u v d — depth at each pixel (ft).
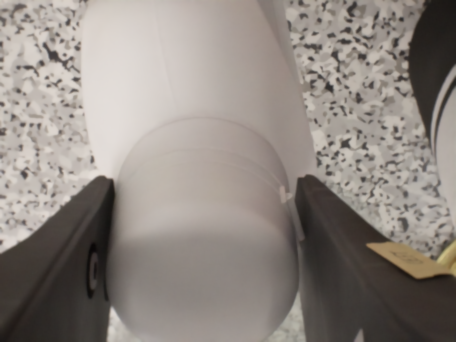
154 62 0.482
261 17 0.515
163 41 0.484
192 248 0.400
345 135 1.021
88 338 0.404
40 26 0.950
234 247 0.400
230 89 0.482
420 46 0.917
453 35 0.841
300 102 0.521
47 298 0.310
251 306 0.416
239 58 0.489
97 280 0.427
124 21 0.500
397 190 1.058
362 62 0.979
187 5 0.495
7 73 0.975
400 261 0.333
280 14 0.611
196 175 0.420
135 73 0.485
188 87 0.478
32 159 1.026
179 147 0.445
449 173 0.749
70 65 0.973
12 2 0.937
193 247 0.399
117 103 0.490
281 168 0.474
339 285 0.363
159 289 0.410
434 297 0.297
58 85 0.983
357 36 0.965
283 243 0.409
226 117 0.479
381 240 0.364
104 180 0.476
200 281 0.408
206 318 0.418
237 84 0.484
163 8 0.494
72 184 1.043
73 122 1.005
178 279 0.407
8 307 0.285
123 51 0.492
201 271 0.405
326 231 0.389
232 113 0.481
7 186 1.042
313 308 0.437
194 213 0.398
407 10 0.952
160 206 0.404
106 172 0.517
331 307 0.384
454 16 0.865
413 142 1.028
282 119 0.500
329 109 1.005
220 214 0.399
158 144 0.456
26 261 0.335
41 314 0.301
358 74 0.986
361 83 0.991
